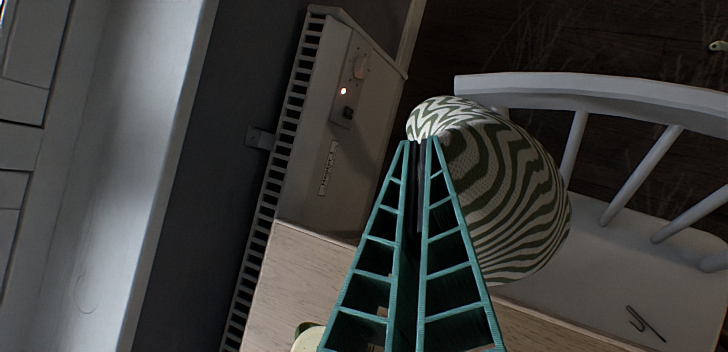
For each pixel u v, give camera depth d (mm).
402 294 104
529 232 246
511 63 1239
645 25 1118
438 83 1317
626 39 1132
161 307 696
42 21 590
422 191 119
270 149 793
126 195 615
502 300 509
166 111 598
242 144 772
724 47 1026
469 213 168
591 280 723
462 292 106
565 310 735
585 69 1164
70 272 648
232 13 675
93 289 627
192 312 765
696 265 670
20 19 568
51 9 596
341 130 878
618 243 712
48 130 628
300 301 609
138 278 602
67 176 669
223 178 750
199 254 744
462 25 1302
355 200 1025
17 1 566
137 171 611
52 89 624
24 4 567
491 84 424
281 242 628
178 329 744
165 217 657
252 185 826
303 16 836
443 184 122
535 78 408
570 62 1180
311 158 809
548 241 292
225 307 846
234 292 804
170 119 594
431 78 1326
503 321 505
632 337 695
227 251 809
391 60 1005
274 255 631
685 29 1084
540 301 751
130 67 631
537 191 225
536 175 225
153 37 618
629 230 708
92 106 656
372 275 105
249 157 798
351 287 107
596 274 721
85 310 630
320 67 780
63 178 664
